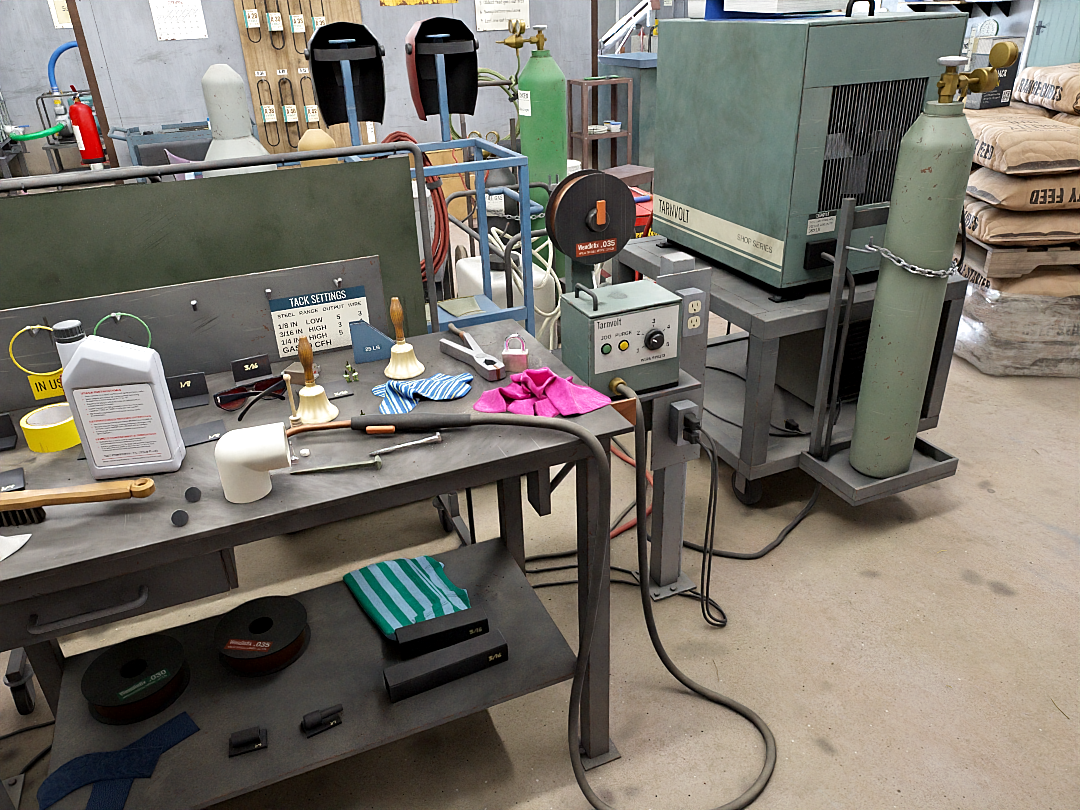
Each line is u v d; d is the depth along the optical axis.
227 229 1.871
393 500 1.318
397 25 5.930
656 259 2.820
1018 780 1.721
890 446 2.381
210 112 2.086
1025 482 2.733
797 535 2.517
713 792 1.723
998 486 2.718
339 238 1.980
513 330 1.839
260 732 1.568
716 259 2.610
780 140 2.207
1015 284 3.378
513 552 2.105
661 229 2.892
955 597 2.238
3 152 7.724
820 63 2.090
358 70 2.542
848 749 1.807
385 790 1.757
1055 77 3.565
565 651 1.747
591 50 6.573
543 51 3.749
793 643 2.104
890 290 2.203
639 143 6.689
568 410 1.453
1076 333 3.413
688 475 2.851
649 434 3.126
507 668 1.709
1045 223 3.240
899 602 2.228
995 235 3.255
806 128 2.156
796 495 2.714
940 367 2.636
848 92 2.659
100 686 1.632
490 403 1.495
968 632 2.116
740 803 1.676
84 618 1.176
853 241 2.385
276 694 1.668
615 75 6.495
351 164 1.919
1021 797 1.685
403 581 1.963
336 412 1.489
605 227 1.752
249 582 2.410
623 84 6.722
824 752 1.802
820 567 2.374
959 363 3.598
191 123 5.562
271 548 2.558
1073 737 1.813
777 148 2.225
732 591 2.294
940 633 2.117
